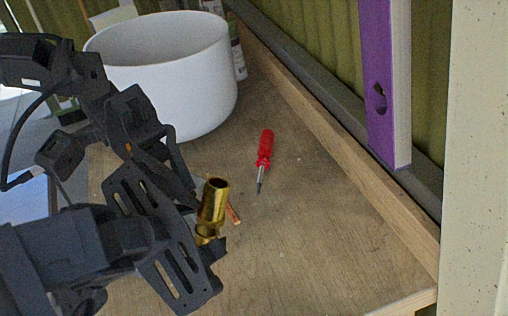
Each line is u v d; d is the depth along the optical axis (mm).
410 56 439
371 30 451
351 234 725
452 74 411
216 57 908
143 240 379
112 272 326
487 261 462
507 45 336
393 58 434
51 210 907
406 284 633
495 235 433
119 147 560
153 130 512
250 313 647
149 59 1137
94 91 542
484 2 343
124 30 1069
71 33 3180
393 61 436
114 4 3155
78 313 354
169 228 416
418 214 623
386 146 512
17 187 973
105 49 1040
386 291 631
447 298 582
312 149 923
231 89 987
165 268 414
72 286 317
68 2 3068
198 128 947
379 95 513
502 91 357
